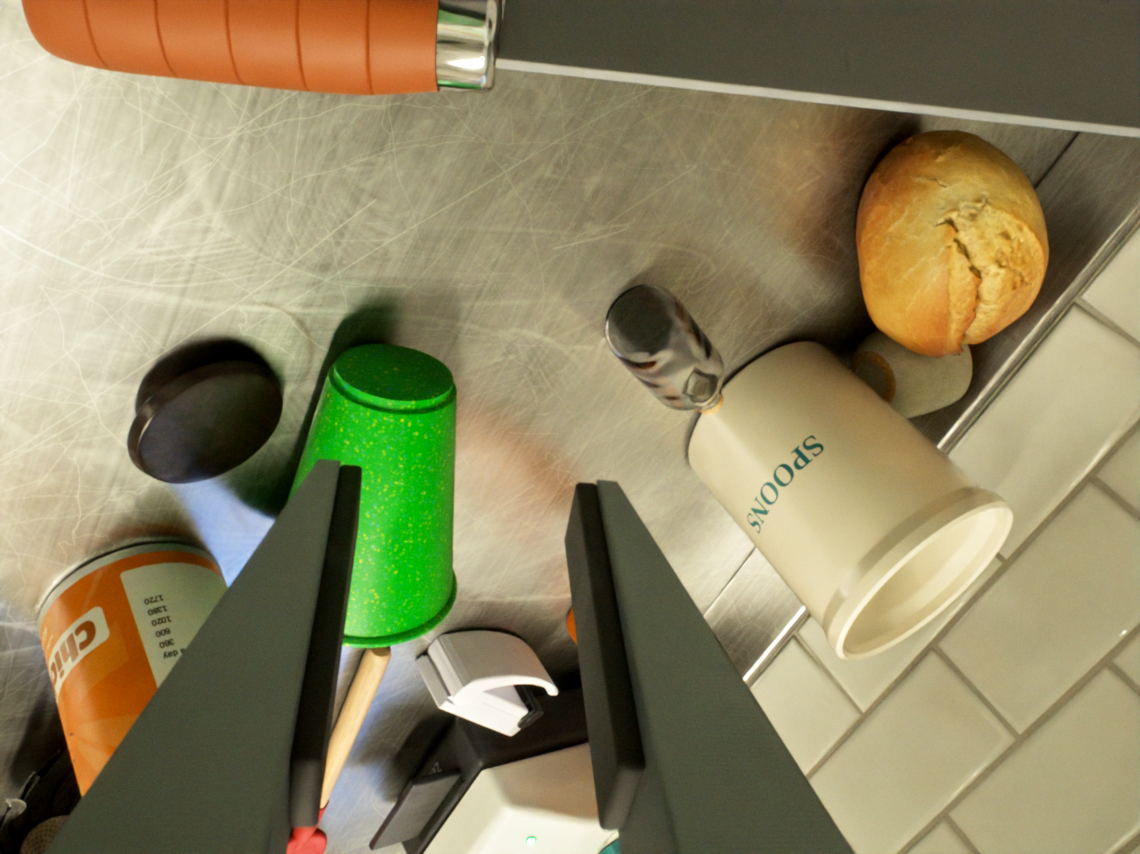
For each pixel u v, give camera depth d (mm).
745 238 493
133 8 237
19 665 418
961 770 639
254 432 390
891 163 494
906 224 489
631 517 91
